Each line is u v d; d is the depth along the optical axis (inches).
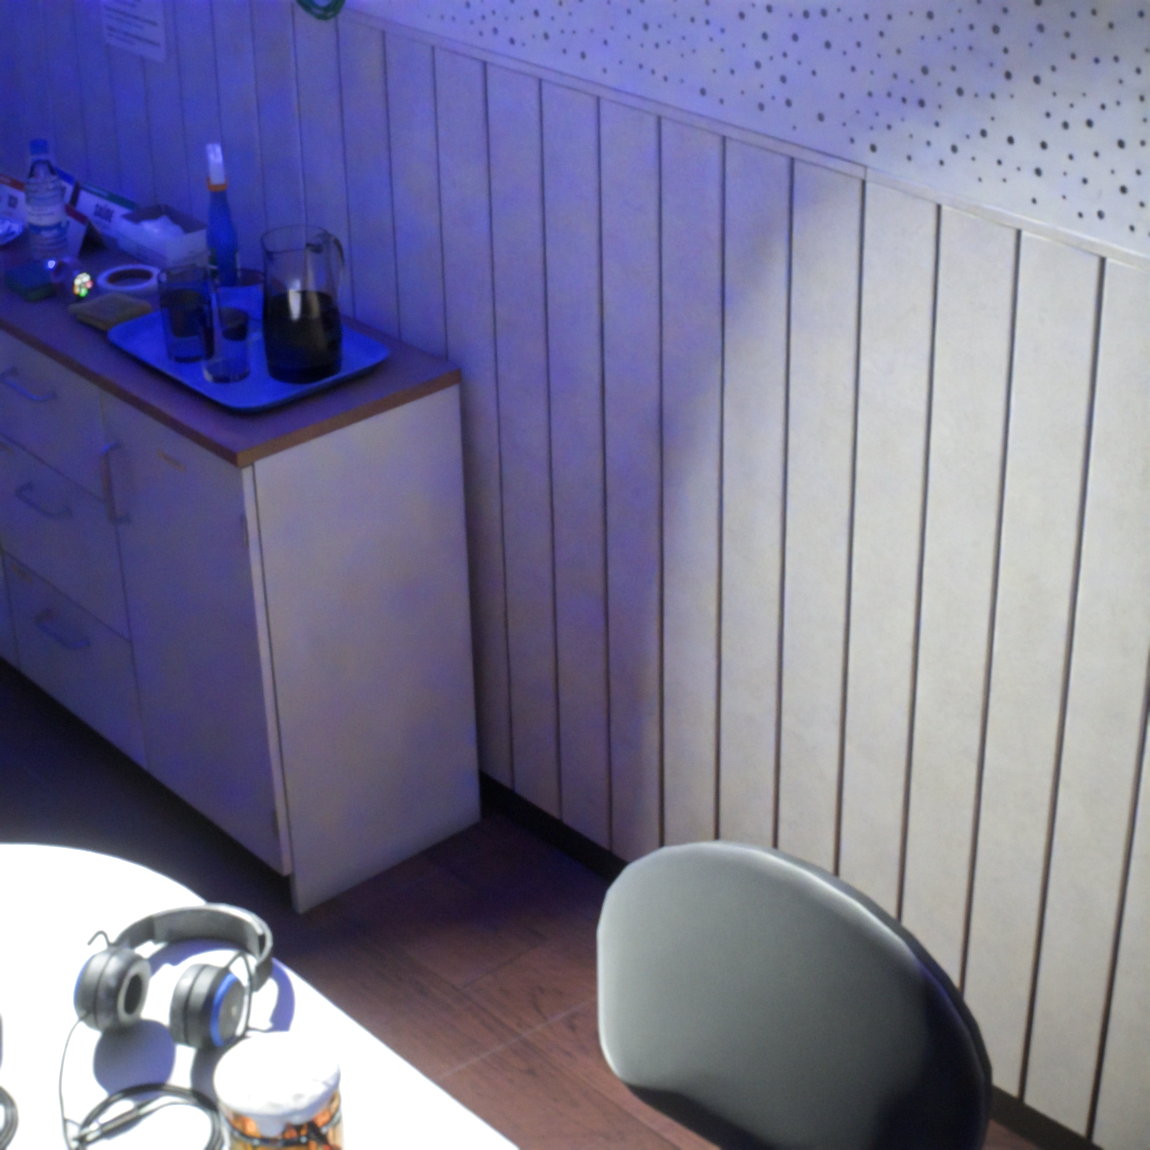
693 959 83.84
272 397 127.77
